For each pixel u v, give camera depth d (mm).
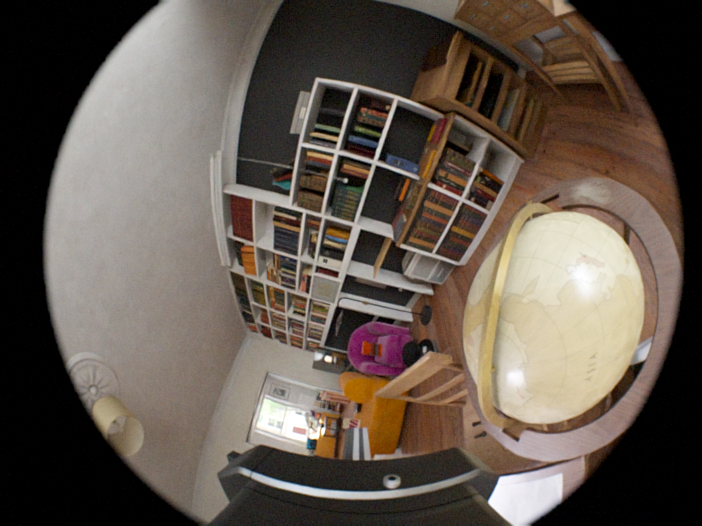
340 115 1183
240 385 2325
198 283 1528
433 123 1288
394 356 1809
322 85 1083
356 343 2259
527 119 795
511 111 811
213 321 1892
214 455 926
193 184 1143
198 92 681
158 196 770
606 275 65
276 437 3157
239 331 2764
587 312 73
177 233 1096
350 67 1049
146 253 746
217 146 1262
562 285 105
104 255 315
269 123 1334
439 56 682
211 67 618
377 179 1620
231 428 1558
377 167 1558
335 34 836
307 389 4836
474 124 1019
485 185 1188
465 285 1536
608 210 99
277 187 1700
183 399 976
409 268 1821
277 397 4223
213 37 382
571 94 357
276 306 2444
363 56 981
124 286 509
